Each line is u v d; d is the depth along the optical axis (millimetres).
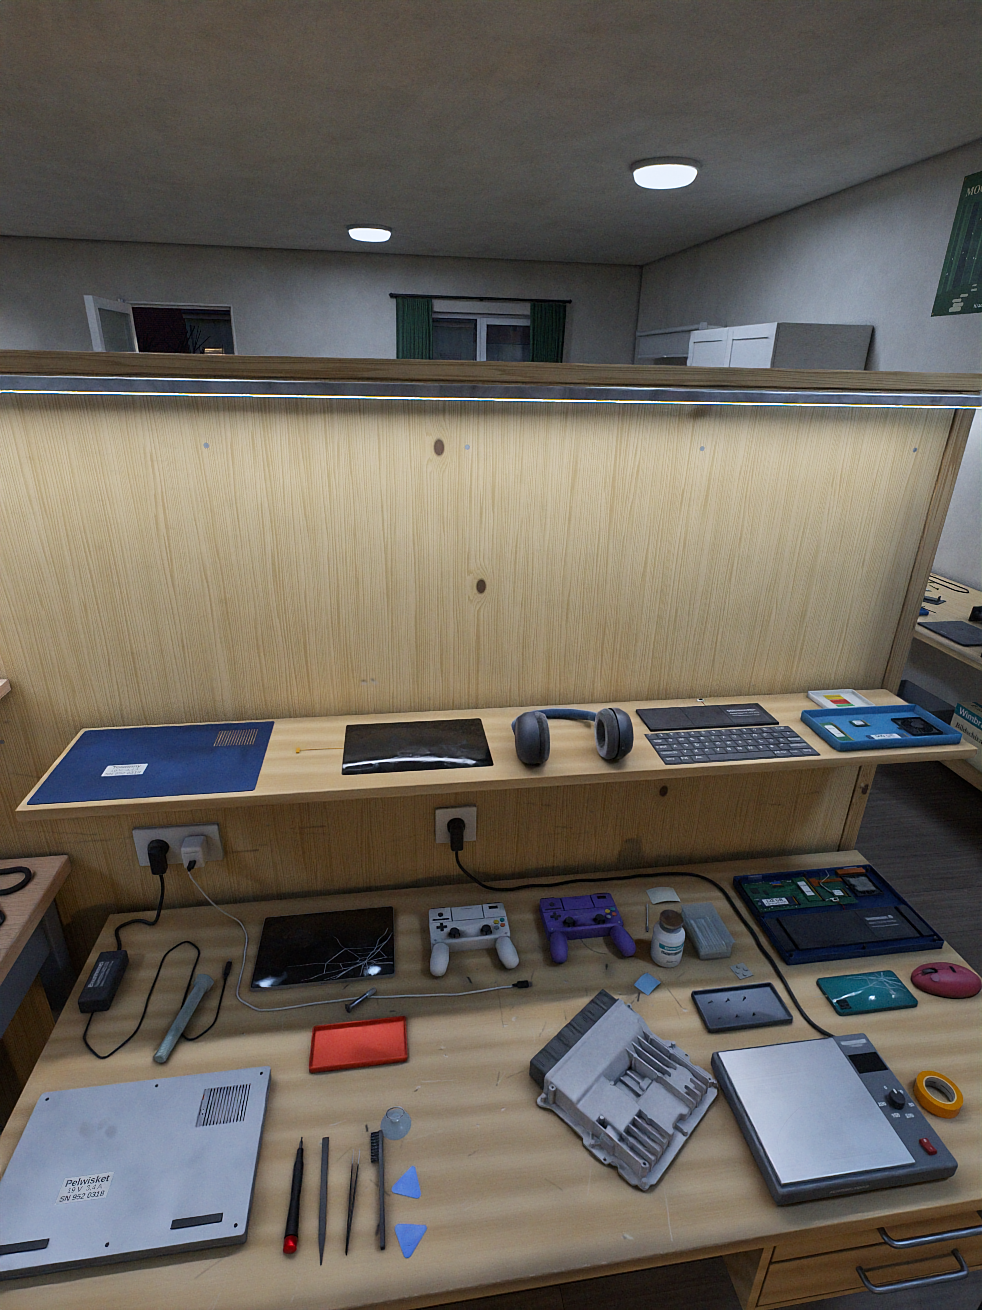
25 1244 818
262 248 6611
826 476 1227
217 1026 1114
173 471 1064
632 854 1501
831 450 1209
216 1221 844
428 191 4313
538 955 1263
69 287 6504
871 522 1275
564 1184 910
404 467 1113
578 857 1481
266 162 3766
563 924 1303
